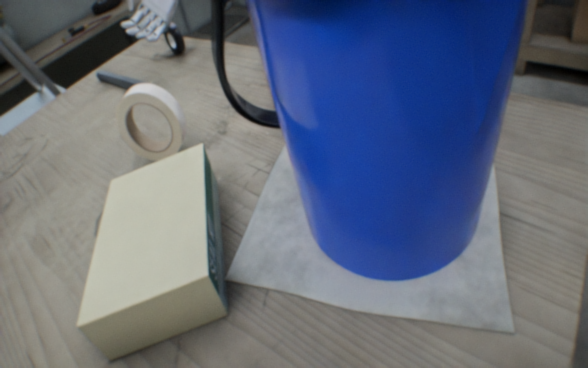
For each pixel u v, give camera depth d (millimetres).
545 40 1886
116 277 350
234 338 348
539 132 443
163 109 533
